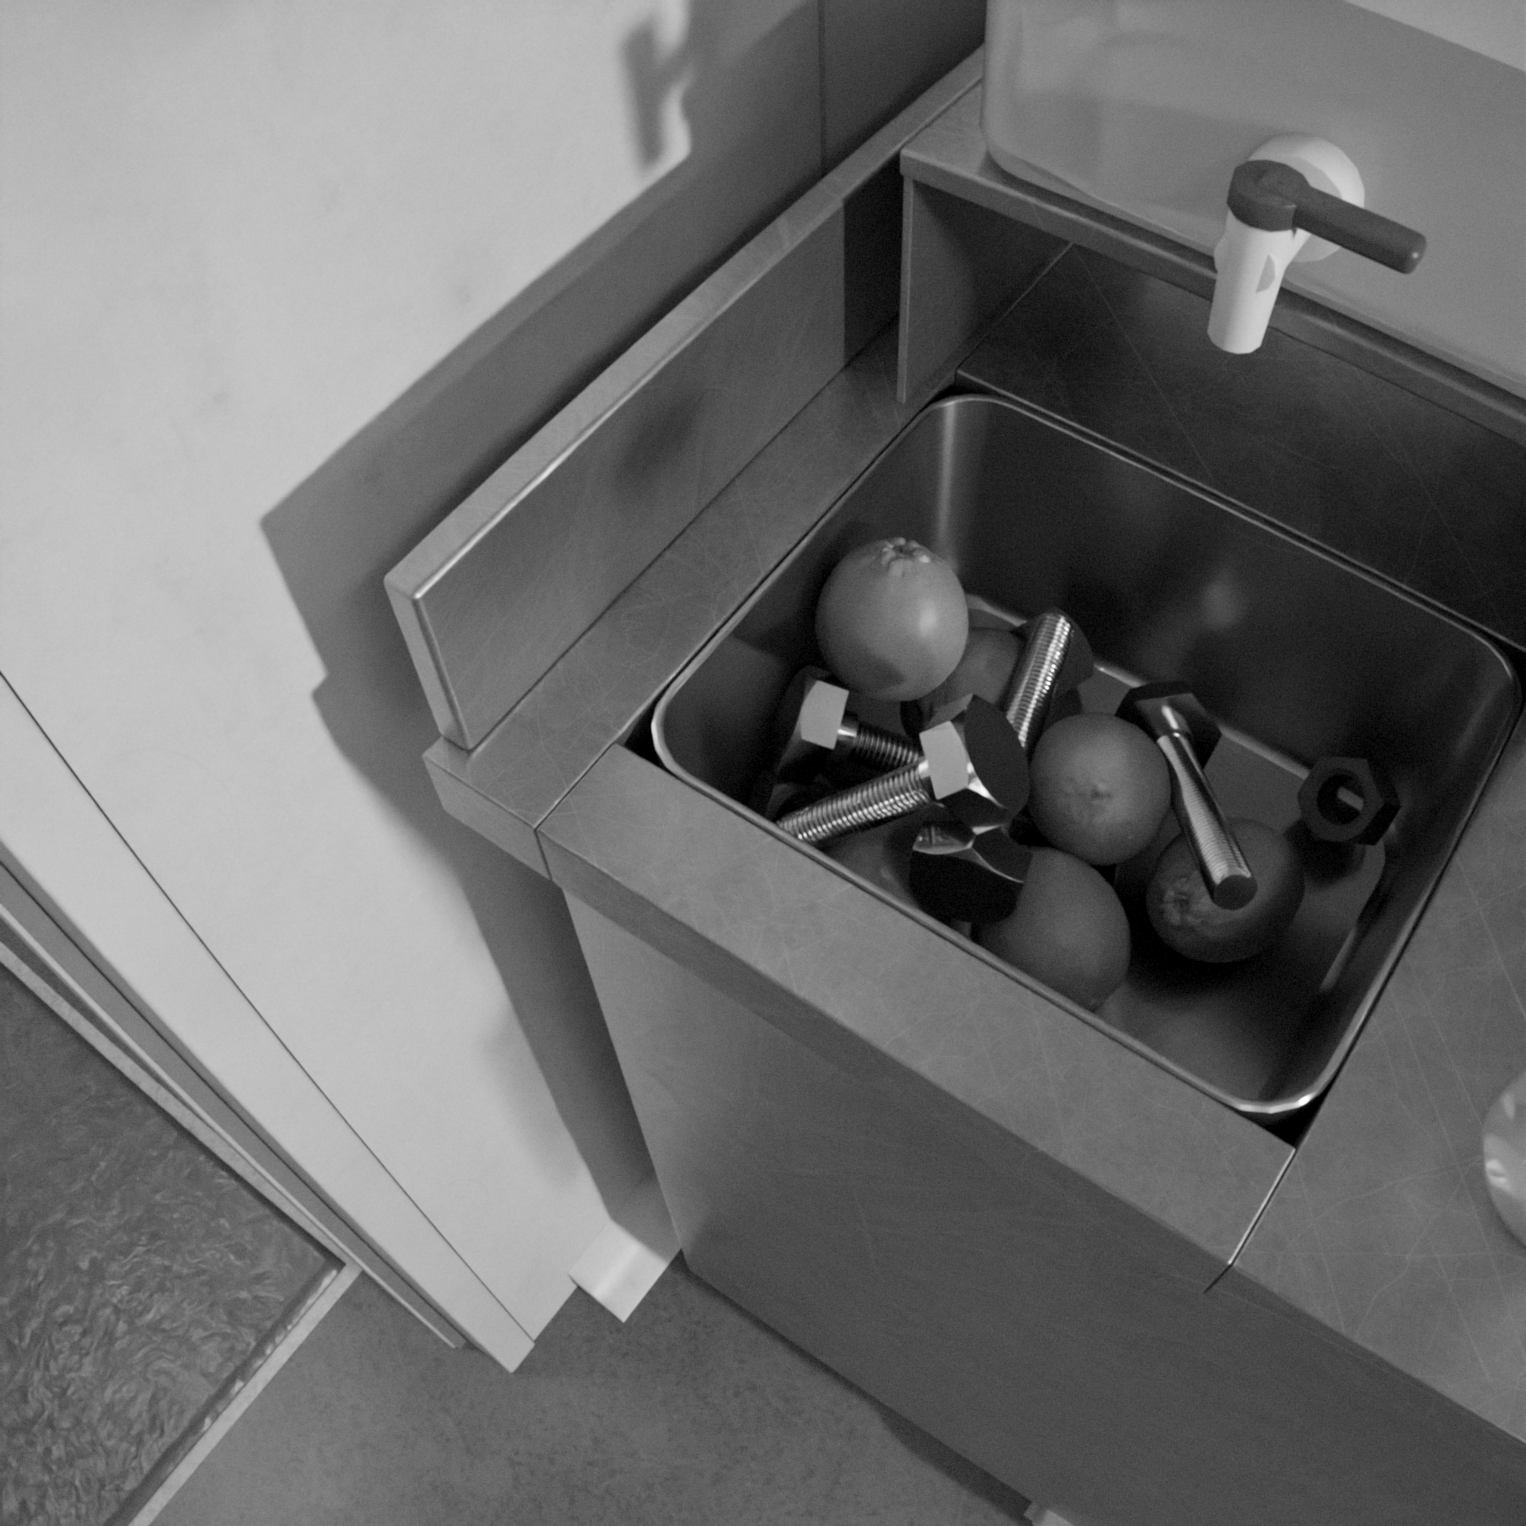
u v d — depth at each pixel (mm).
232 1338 1290
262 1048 681
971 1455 1094
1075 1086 471
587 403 512
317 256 474
